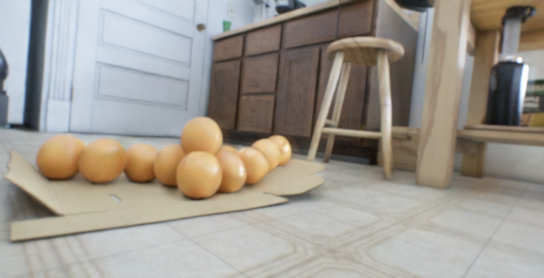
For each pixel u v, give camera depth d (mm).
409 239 395
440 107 920
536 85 1210
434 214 557
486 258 352
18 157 479
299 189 572
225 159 540
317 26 1689
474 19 1308
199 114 2473
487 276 301
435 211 584
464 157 1461
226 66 2313
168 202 454
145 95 2140
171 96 2285
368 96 1466
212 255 288
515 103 905
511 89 907
